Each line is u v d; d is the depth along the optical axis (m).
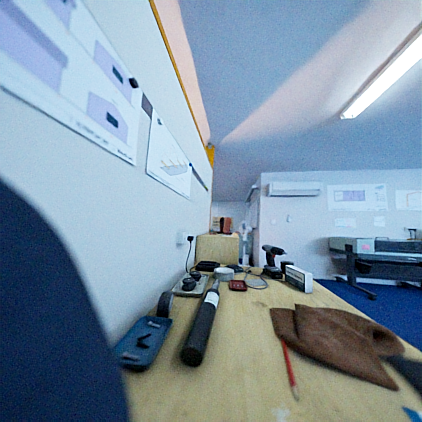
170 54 0.534
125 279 0.360
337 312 0.390
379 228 2.114
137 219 0.395
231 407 0.196
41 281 0.082
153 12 0.424
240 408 0.195
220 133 1.457
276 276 0.684
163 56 0.493
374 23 0.649
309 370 0.251
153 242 0.480
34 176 0.189
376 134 1.396
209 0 0.598
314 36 0.699
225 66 0.843
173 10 0.629
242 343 0.304
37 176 0.192
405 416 0.192
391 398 0.213
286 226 2.328
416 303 1.514
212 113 1.200
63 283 0.091
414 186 2.097
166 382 0.224
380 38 0.699
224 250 0.984
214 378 0.232
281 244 2.312
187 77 0.913
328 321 0.336
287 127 1.339
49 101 0.197
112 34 0.294
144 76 0.399
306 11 0.620
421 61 0.788
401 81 0.896
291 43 0.729
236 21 0.657
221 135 1.488
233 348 0.291
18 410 0.060
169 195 0.583
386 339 0.301
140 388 0.215
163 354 0.272
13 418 0.058
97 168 0.274
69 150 0.227
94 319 0.098
